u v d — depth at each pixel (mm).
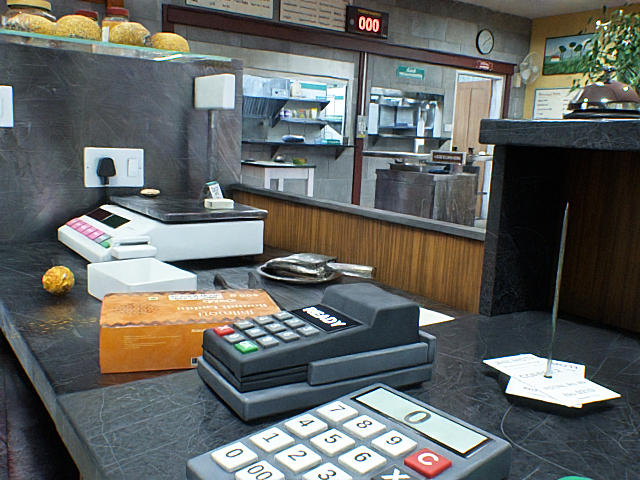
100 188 1358
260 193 1421
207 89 1384
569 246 790
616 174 734
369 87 7482
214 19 6134
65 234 1220
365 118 7435
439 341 651
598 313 763
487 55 8607
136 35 1410
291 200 1314
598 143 591
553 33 8793
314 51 6939
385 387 464
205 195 1286
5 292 902
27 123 1252
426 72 7988
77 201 1334
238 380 446
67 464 1418
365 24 7200
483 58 8469
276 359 453
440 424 407
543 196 773
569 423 471
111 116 1347
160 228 1081
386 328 504
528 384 509
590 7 8173
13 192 1258
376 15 7275
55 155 1293
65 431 451
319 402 468
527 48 9086
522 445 433
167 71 1403
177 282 849
